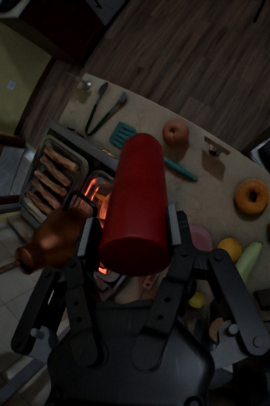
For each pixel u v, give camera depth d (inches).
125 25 55.92
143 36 54.62
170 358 2.69
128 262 5.44
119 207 5.57
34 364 11.10
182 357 2.66
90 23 49.24
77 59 56.65
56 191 24.43
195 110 53.06
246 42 44.76
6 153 66.37
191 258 4.02
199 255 4.24
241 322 2.79
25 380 9.52
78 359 2.65
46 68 65.32
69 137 24.44
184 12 48.97
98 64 60.78
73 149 24.37
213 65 49.43
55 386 2.60
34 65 59.98
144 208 5.41
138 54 56.03
